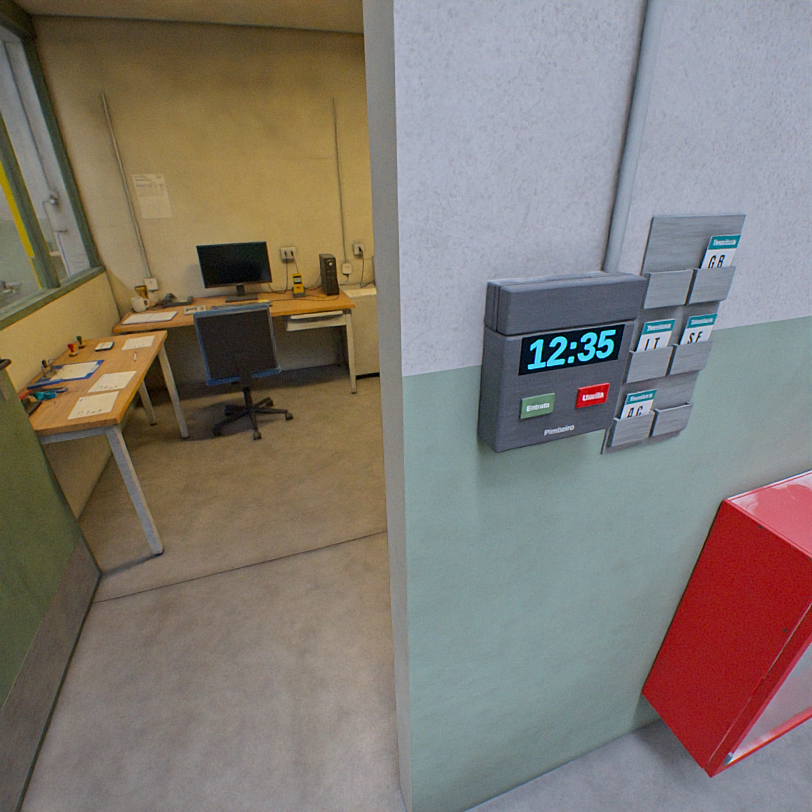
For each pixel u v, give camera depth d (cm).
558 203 45.6
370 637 157.0
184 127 294.8
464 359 50.1
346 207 351.8
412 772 91.1
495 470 59.6
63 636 146.5
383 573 183.6
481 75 37.8
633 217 49.3
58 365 210.6
